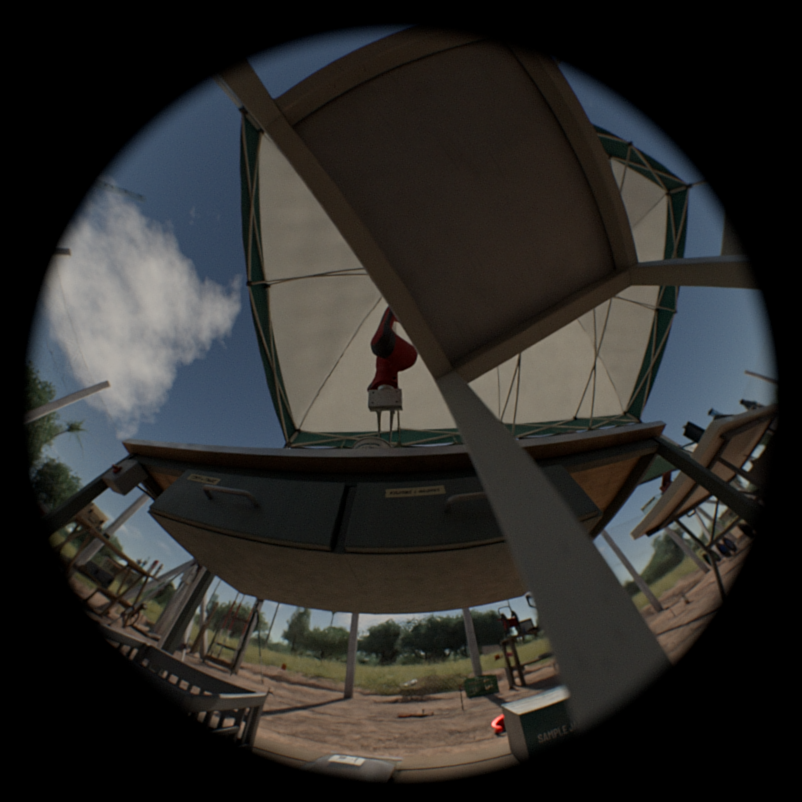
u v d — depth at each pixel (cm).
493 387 209.3
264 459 39.6
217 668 124.5
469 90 11.5
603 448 41.3
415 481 36.4
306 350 185.6
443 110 13.2
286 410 188.7
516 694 96.3
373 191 18.4
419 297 24.4
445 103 12.7
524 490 8.5
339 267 171.7
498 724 46.4
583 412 211.9
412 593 34.0
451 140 15.3
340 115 13.3
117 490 29.1
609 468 45.8
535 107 11.8
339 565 27.0
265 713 55.8
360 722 69.3
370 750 36.2
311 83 9.4
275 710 64.7
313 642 1951.0
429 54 8.9
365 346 207.1
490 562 28.3
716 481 21.3
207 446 40.2
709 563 140.5
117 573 118.7
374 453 39.9
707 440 38.0
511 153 15.6
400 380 208.7
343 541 26.7
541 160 15.5
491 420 14.0
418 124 14.3
